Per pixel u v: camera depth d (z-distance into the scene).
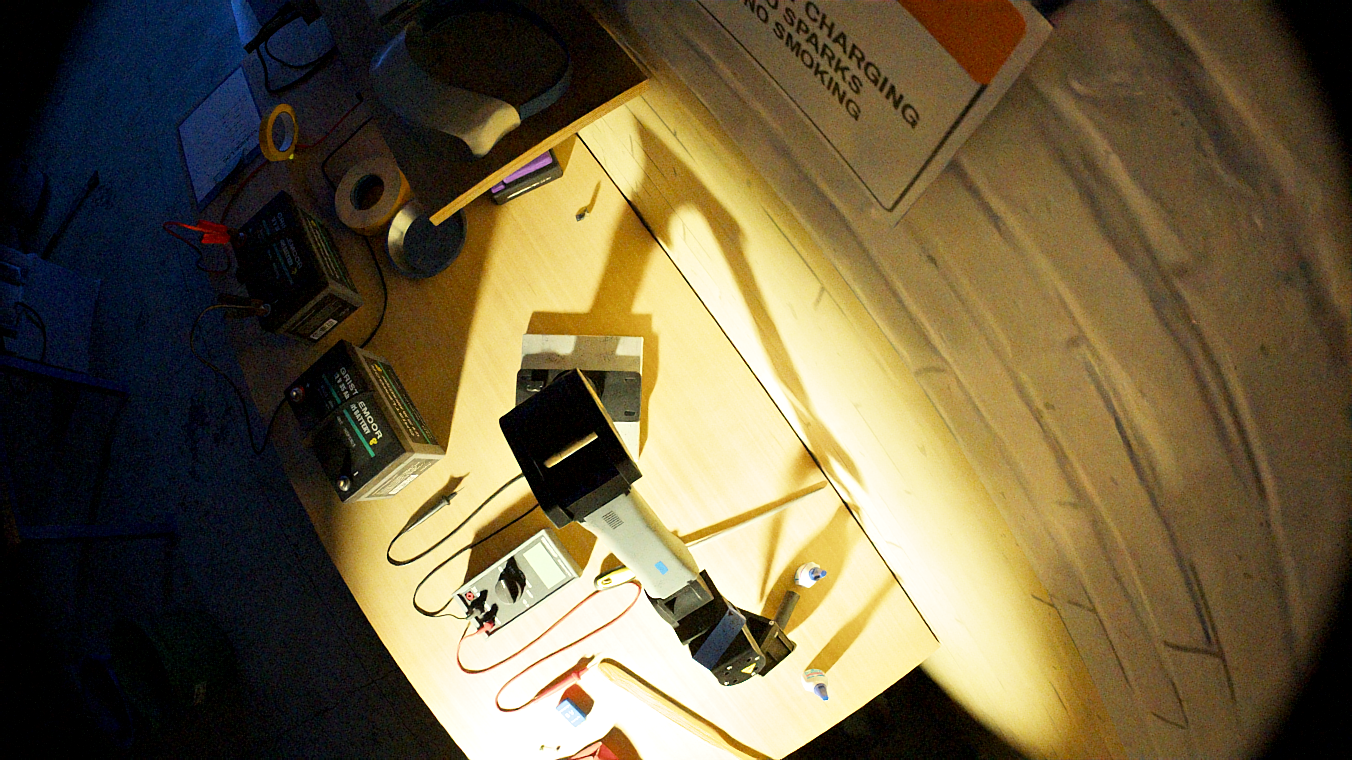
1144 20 0.117
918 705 1.699
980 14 0.167
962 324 0.332
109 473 1.802
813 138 0.354
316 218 0.983
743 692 0.913
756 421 0.976
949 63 0.199
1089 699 0.426
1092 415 0.257
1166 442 0.210
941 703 1.357
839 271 0.449
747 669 0.682
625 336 0.982
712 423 0.976
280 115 1.004
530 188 1.019
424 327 1.000
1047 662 0.489
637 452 0.955
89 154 2.042
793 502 0.950
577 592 0.939
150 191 1.985
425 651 0.922
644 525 0.586
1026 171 0.211
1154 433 0.216
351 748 1.670
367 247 1.022
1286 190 0.101
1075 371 0.253
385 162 0.997
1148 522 0.247
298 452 0.970
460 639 0.926
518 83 0.521
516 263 1.015
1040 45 0.154
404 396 0.953
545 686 0.915
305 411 0.815
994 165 0.227
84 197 2.002
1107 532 0.291
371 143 1.054
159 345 1.880
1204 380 0.172
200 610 1.731
